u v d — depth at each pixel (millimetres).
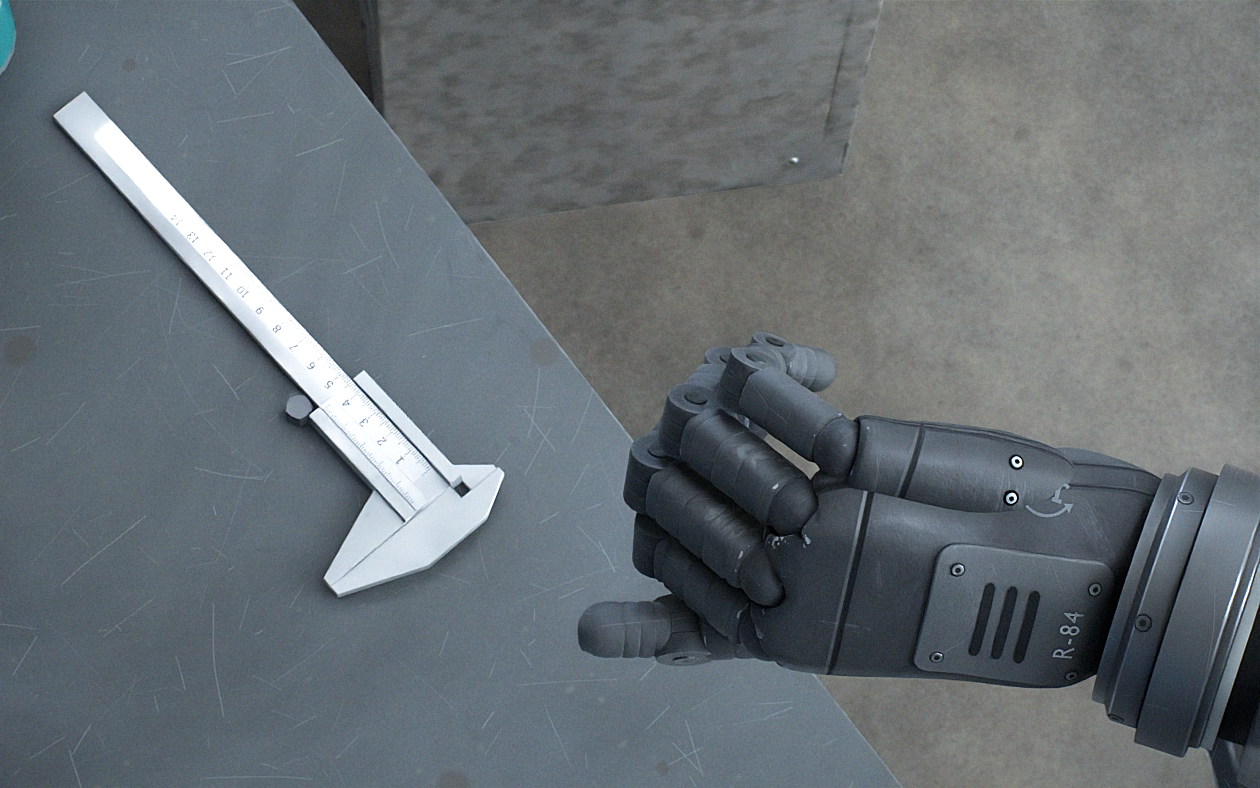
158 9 1198
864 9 1902
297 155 1177
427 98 1921
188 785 1083
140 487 1124
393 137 1181
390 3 1801
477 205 2077
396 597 1112
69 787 1081
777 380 679
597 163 2047
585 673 1105
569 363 1149
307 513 1123
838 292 2095
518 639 1108
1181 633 655
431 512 1118
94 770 1083
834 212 2117
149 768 1085
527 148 2009
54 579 1109
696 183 2101
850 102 2020
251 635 1105
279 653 1103
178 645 1102
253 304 1147
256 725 1092
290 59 1192
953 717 1986
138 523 1119
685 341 2077
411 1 1803
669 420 694
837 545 667
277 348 1141
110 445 1130
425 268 1161
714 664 1108
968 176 2132
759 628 685
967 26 2176
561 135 2000
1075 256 2112
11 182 1168
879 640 681
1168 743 673
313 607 1110
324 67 1191
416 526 1116
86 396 1136
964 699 1991
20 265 1155
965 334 2087
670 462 702
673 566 705
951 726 1984
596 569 1119
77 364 1141
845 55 1956
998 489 668
